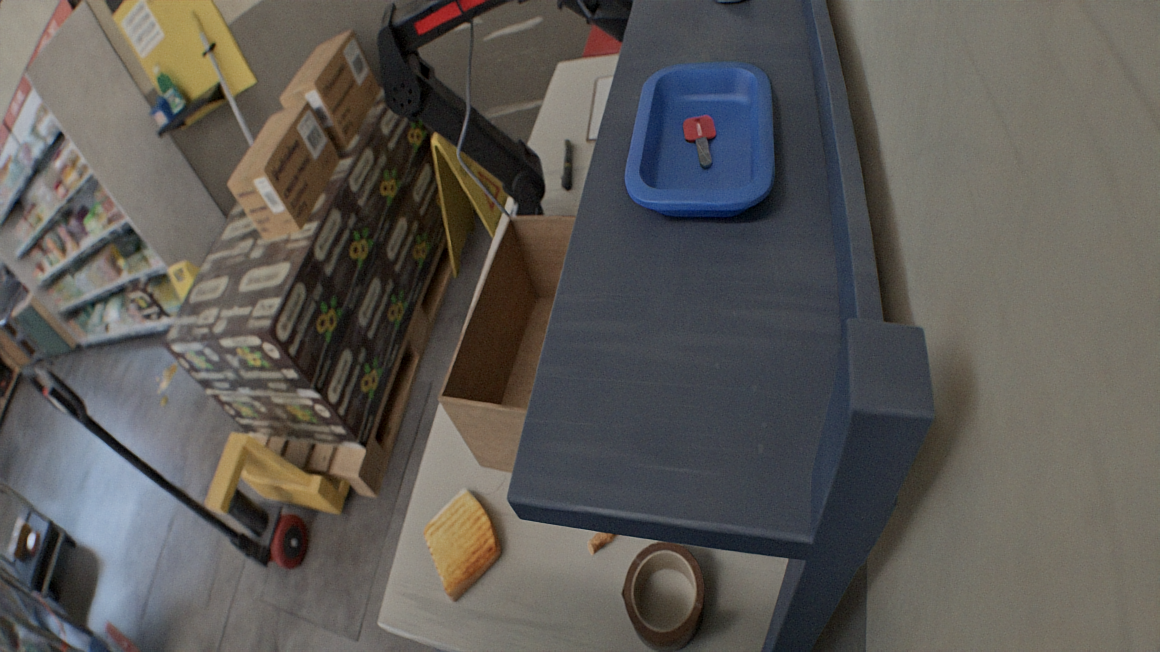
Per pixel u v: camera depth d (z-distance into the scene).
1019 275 0.109
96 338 3.556
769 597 0.612
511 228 0.793
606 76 1.153
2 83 1.883
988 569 0.124
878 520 0.192
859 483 0.176
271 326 1.407
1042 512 0.096
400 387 2.130
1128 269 0.061
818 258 0.279
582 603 0.677
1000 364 0.122
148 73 1.960
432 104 0.717
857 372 0.151
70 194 2.165
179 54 1.876
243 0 1.681
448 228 2.135
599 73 1.173
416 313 2.121
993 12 0.103
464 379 0.725
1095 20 0.057
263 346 1.467
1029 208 0.100
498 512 0.764
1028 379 0.105
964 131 0.139
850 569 0.233
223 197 2.691
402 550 0.785
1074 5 0.063
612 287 0.311
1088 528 0.076
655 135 0.346
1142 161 0.052
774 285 0.280
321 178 1.629
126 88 1.962
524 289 0.860
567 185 0.996
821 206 0.294
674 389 0.272
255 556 1.770
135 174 2.142
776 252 0.289
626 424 0.271
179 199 2.460
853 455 0.165
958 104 0.141
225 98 2.084
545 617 0.683
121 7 1.625
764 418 0.251
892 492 0.174
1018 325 0.110
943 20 0.143
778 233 0.294
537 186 0.848
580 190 1.000
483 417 0.673
